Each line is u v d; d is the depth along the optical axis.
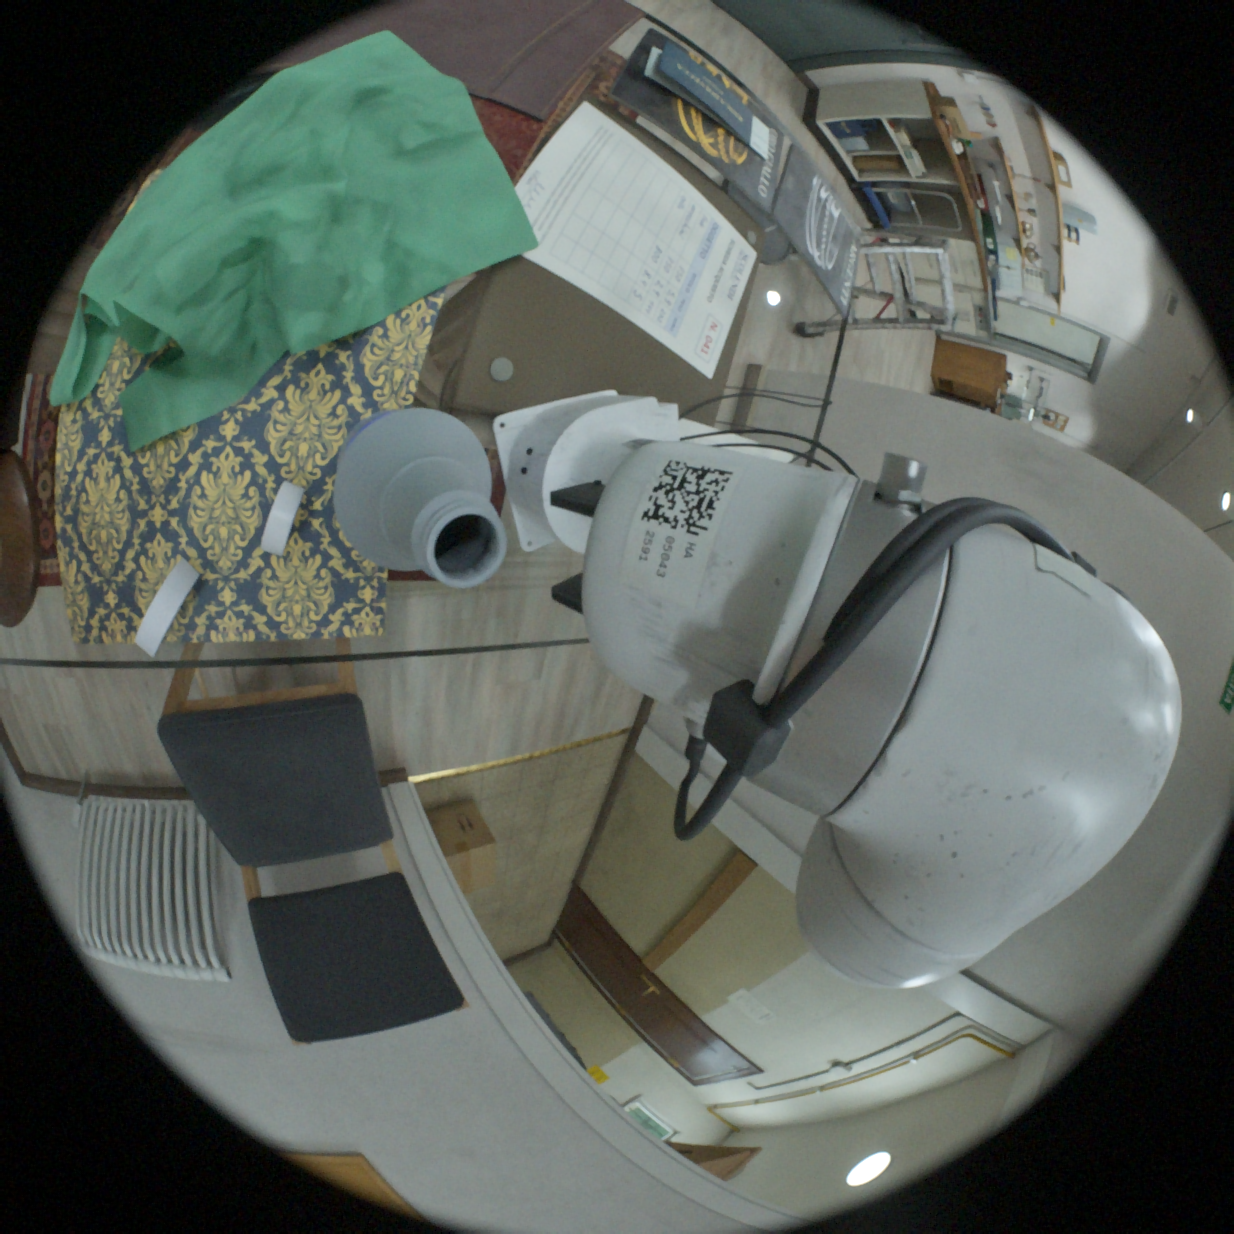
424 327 0.226
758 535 0.071
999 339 2.348
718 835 1.637
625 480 0.089
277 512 0.183
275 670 0.837
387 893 0.620
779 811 1.414
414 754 1.266
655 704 1.931
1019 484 0.754
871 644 0.051
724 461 0.081
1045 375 2.174
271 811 0.517
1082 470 0.564
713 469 0.080
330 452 0.226
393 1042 0.397
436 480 0.124
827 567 0.058
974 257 1.191
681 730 1.820
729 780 0.066
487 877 1.453
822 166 1.099
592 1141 0.267
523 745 1.604
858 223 1.477
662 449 0.089
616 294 0.303
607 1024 2.273
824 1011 1.048
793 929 1.283
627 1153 0.232
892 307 2.119
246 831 0.476
